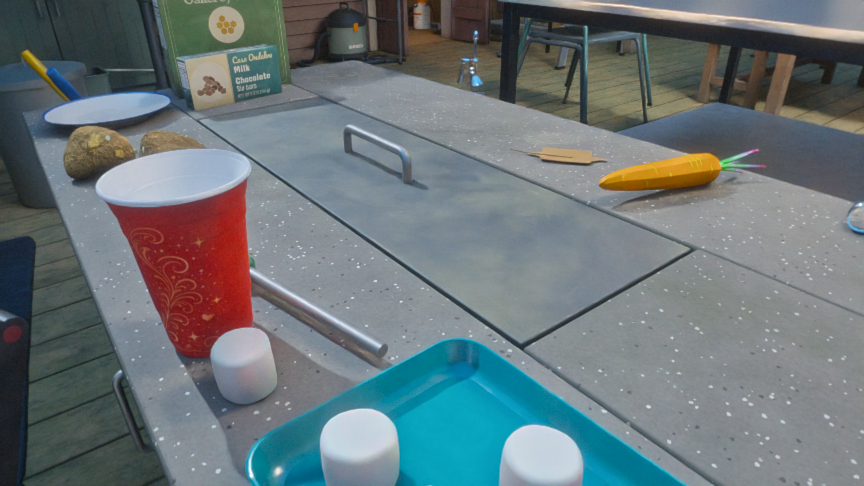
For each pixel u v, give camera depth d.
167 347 0.345
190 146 0.553
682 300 0.380
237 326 0.336
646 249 0.445
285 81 0.967
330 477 0.236
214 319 0.321
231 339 0.303
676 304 0.376
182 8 0.839
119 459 1.033
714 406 0.294
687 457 0.266
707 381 0.311
